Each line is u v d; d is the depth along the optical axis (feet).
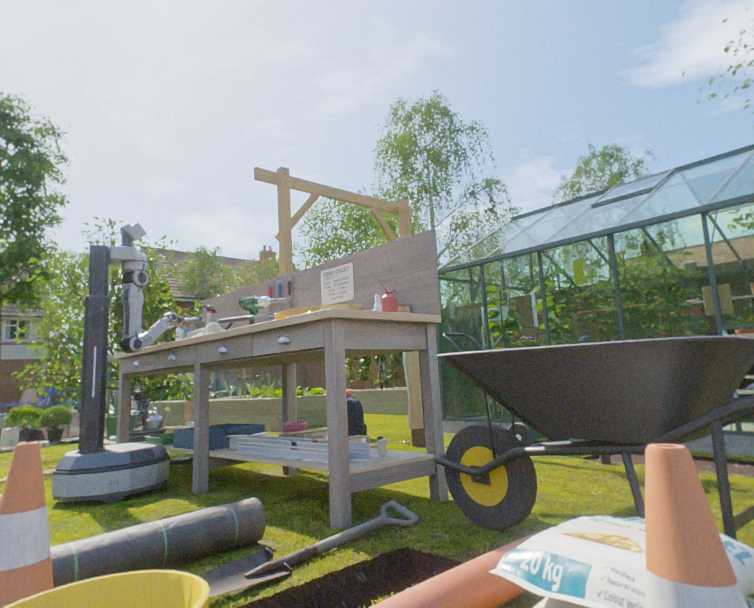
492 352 5.867
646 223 13.928
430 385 8.614
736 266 22.377
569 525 4.226
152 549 5.766
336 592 5.600
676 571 2.307
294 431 10.445
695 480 2.380
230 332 9.378
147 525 5.941
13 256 62.374
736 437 12.523
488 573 4.507
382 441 8.476
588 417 5.471
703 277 22.788
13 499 4.396
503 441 6.695
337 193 14.486
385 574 6.048
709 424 4.746
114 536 5.679
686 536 2.315
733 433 12.564
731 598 2.252
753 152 16.563
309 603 5.382
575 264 17.769
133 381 18.122
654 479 2.425
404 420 24.324
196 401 10.361
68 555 5.339
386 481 7.737
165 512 8.786
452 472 7.178
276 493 9.421
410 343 8.482
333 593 5.576
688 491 2.356
